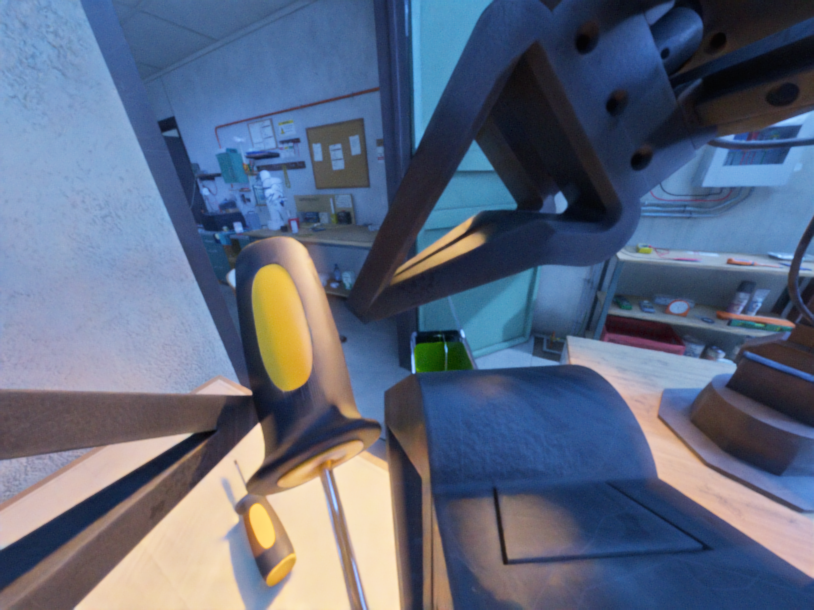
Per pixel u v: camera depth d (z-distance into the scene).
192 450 0.065
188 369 0.560
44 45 0.343
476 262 0.066
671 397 0.473
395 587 0.268
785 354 0.334
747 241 1.427
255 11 2.125
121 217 0.434
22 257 0.356
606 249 0.058
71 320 0.404
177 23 2.228
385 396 0.083
